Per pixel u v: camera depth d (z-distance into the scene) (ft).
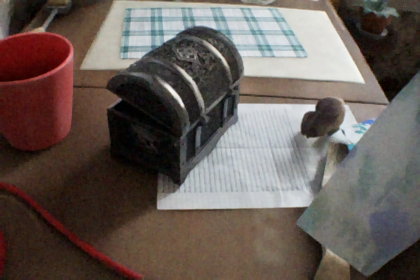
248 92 1.781
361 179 1.114
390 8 3.745
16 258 1.084
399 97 1.051
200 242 1.172
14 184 1.301
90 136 1.509
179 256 1.131
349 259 1.077
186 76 1.230
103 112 1.625
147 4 2.495
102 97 1.705
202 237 1.186
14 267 1.060
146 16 2.335
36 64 1.511
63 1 2.297
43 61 1.505
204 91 1.269
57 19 2.299
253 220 1.243
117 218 1.223
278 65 1.976
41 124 1.345
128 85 1.216
